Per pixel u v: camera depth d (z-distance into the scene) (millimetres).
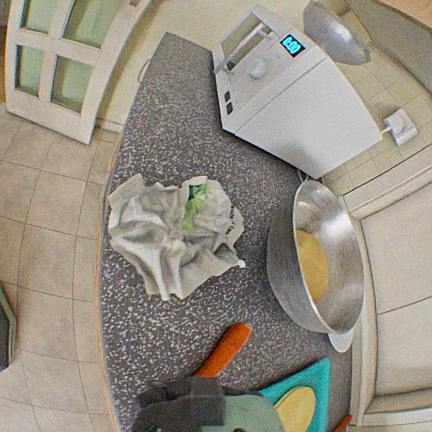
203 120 416
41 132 947
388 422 207
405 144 429
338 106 353
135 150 293
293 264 244
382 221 562
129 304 210
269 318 318
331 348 387
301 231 373
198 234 277
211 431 56
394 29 253
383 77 474
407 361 328
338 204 401
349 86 302
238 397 90
